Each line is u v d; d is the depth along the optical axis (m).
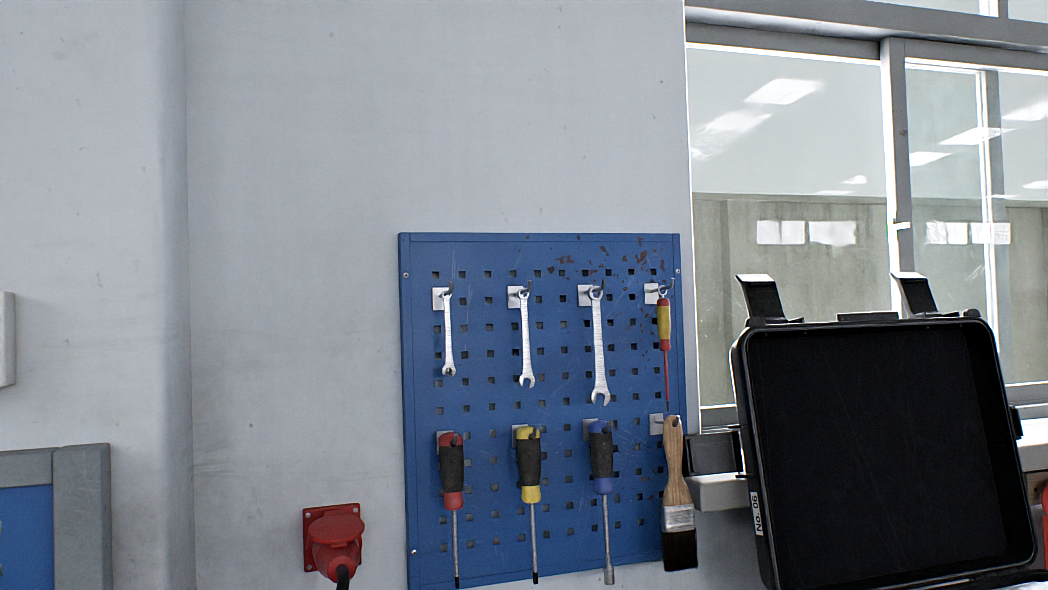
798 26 1.512
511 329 1.092
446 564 1.049
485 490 1.070
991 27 1.633
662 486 1.159
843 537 1.148
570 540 1.108
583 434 1.118
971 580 1.151
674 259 1.179
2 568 0.669
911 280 1.305
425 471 1.044
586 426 1.120
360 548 0.982
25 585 0.674
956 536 1.213
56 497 0.676
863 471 1.185
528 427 1.046
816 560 1.126
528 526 1.088
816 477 1.156
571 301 1.123
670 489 1.096
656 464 1.157
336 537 0.912
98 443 0.718
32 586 0.676
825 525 1.143
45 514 0.681
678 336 1.176
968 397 1.281
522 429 1.044
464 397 1.066
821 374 1.199
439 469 1.050
